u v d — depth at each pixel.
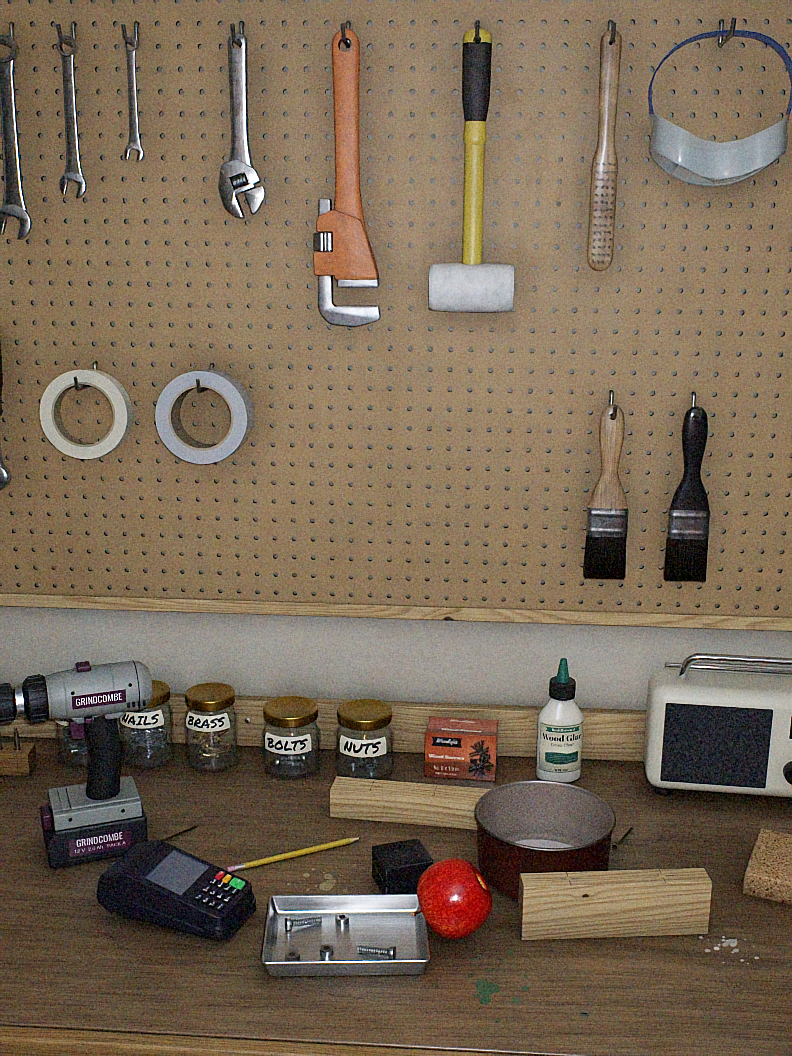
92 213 1.537
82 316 1.574
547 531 1.608
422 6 1.440
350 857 1.456
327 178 1.529
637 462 1.573
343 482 1.610
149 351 1.581
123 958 1.268
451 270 1.460
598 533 1.558
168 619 1.713
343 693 1.724
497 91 1.486
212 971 1.248
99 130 1.508
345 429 1.590
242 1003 1.200
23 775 1.647
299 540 1.637
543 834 1.497
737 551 1.596
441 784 1.631
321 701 1.715
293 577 1.652
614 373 1.547
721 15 1.419
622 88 1.449
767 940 1.303
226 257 1.539
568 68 1.447
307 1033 1.159
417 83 1.465
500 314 1.534
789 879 1.363
